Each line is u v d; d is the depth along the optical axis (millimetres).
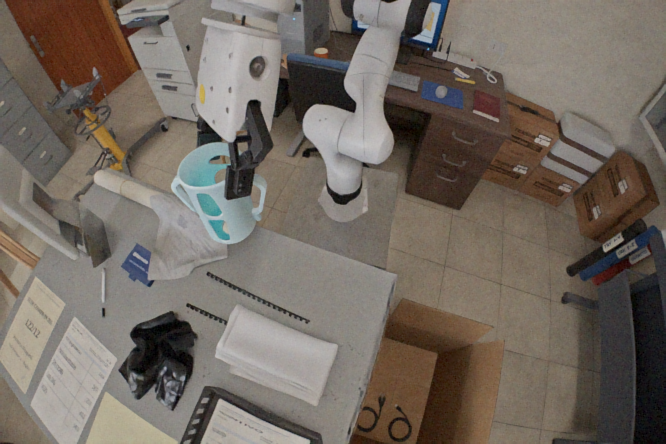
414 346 1361
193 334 558
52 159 1818
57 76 1855
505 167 1834
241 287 624
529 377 1269
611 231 1603
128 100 2470
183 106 1999
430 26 1293
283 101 2262
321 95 1301
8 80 1173
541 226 1802
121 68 2573
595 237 1721
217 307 595
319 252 680
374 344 571
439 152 1475
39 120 1576
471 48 1550
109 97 2530
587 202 1764
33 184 432
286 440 455
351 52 1527
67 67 1923
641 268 1336
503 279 1581
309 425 479
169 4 1263
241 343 492
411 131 2244
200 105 257
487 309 1482
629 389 746
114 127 2230
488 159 1381
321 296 623
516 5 1216
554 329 1408
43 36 1525
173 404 463
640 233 1056
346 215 927
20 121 1400
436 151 1477
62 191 1807
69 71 1964
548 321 1436
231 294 613
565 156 1550
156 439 429
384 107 2199
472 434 739
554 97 1552
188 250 664
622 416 720
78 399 438
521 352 1345
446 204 1804
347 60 1469
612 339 970
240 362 495
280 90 2143
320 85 1247
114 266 626
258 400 499
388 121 2290
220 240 340
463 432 784
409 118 2201
